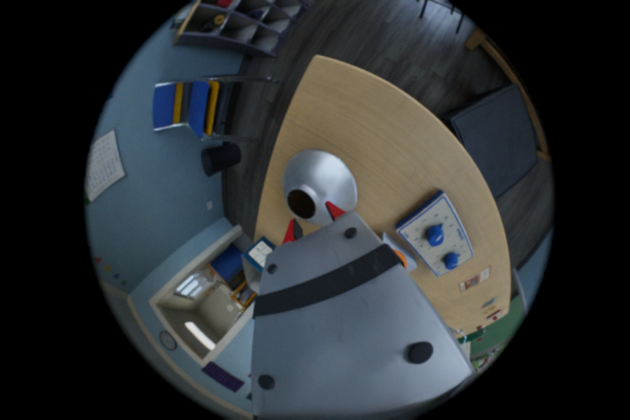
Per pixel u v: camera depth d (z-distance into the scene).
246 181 1.490
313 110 0.149
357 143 0.147
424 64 0.352
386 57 0.441
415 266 0.157
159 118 0.373
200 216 1.540
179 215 1.125
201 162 1.131
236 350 0.775
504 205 0.357
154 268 0.763
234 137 0.851
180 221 1.173
